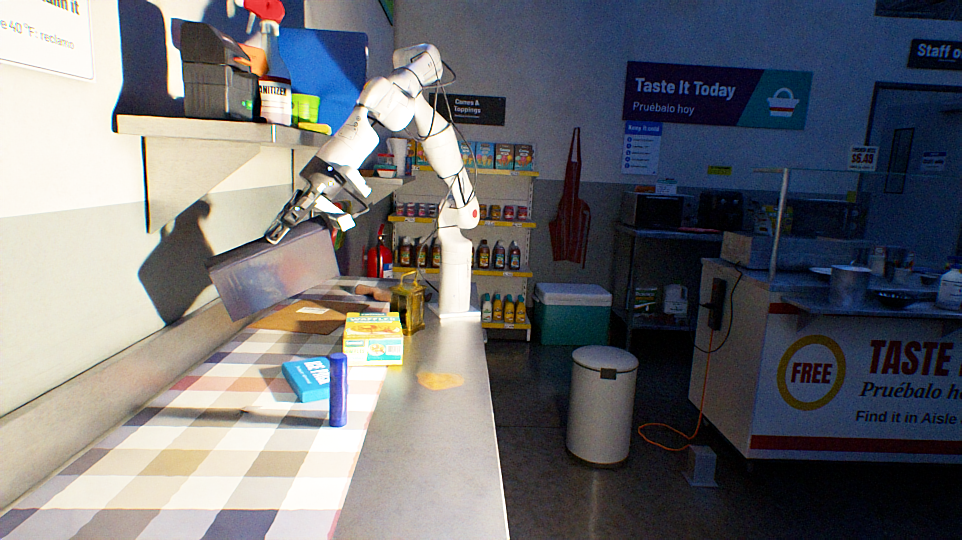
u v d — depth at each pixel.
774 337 2.248
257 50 1.060
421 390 1.052
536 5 4.201
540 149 4.389
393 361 1.166
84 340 0.821
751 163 4.500
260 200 1.515
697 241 4.588
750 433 2.317
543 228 4.499
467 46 4.225
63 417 0.750
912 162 5.277
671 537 2.018
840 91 4.438
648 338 4.416
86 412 0.796
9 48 0.652
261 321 1.415
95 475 0.731
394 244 4.384
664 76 4.337
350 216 1.011
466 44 4.222
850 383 2.301
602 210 4.500
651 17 4.262
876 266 2.556
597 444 2.440
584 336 4.142
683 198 4.078
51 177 0.742
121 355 0.886
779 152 4.496
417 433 0.886
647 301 4.284
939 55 4.419
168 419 0.889
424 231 4.389
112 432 0.843
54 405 0.732
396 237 4.378
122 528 0.633
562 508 2.153
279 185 1.669
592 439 2.444
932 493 2.410
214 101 0.883
